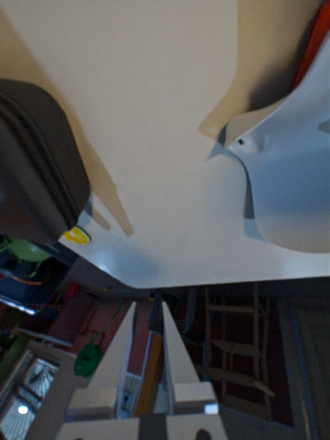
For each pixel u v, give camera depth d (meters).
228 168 0.157
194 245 0.253
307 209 0.154
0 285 1.019
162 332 0.167
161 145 0.156
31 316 3.938
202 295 2.276
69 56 0.125
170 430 0.071
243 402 1.424
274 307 1.835
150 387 1.877
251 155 0.139
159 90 0.127
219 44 0.104
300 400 1.355
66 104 0.150
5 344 4.568
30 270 1.143
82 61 0.125
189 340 1.701
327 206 0.146
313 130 0.104
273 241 0.172
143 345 2.386
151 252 0.295
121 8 0.102
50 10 0.110
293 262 0.229
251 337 1.779
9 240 0.924
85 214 0.260
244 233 0.212
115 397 0.087
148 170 0.179
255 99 0.118
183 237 0.245
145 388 1.898
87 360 2.447
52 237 0.163
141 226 0.249
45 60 0.130
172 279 0.352
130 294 2.899
